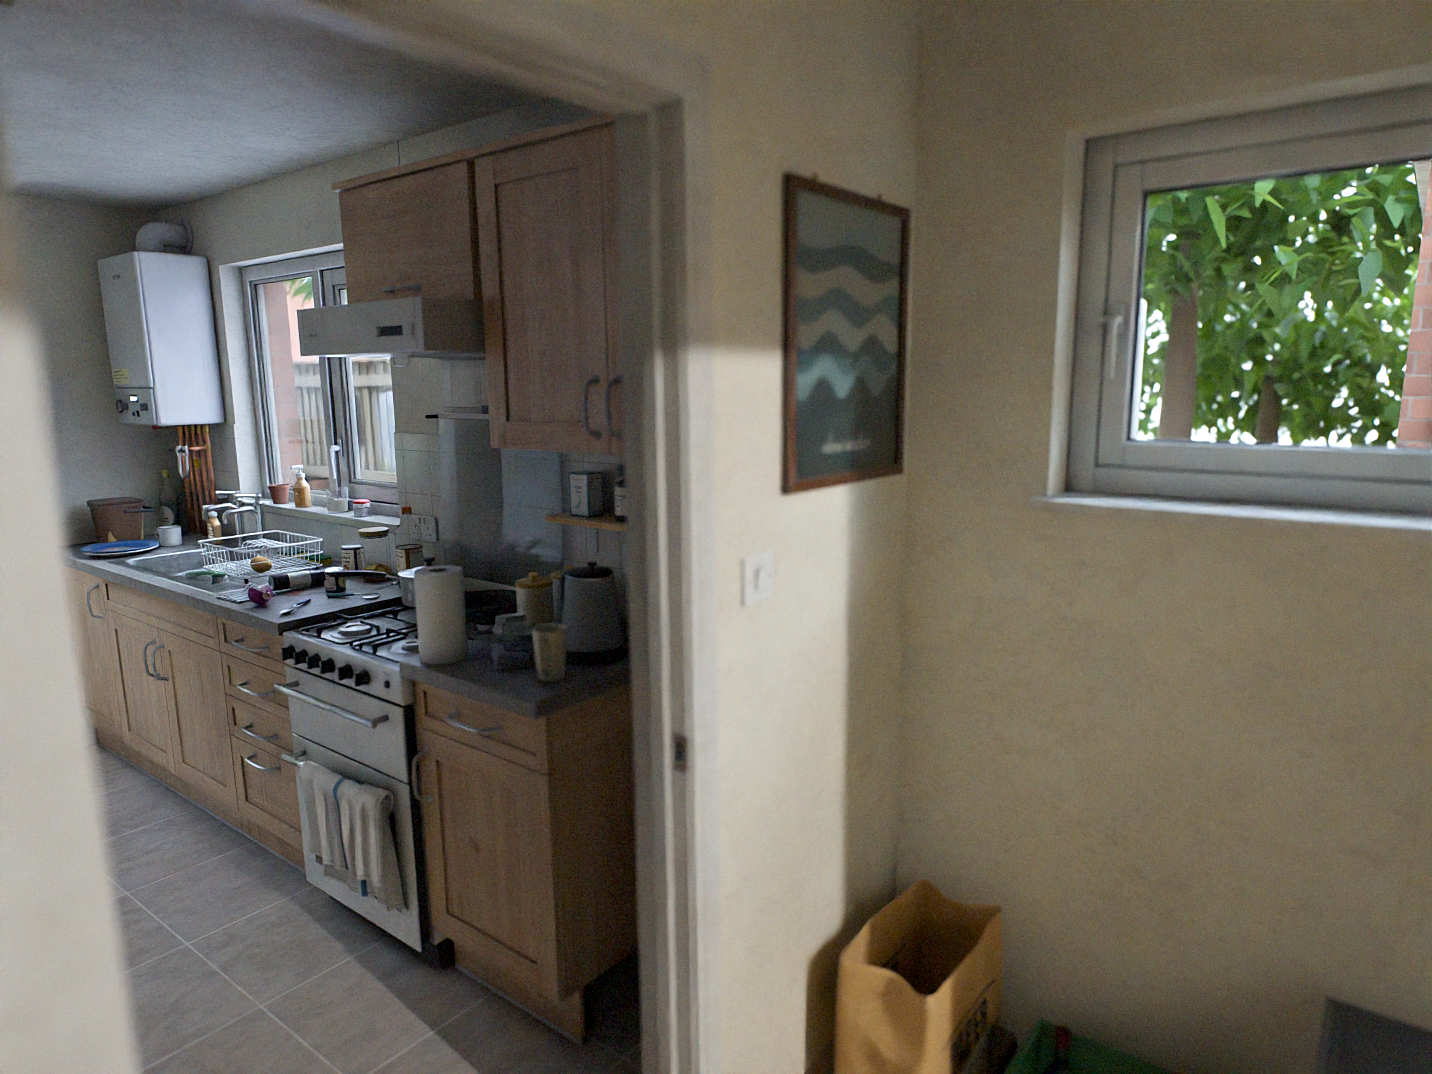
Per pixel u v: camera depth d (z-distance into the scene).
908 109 1.859
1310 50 1.474
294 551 3.578
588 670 2.186
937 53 1.845
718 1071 1.644
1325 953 1.657
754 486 1.570
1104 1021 1.934
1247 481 1.721
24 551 0.714
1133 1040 1.902
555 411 2.239
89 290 3.941
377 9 0.979
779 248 1.556
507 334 2.305
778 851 1.758
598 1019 2.314
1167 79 1.603
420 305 2.234
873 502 1.915
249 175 3.422
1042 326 1.798
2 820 0.712
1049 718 1.909
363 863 2.410
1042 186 1.759
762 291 1.530
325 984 2.460
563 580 2.351
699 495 1.434
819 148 1.620
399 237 2.507
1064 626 1.861
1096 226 1.816
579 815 2.136
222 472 4.076
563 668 2.117
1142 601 1.760
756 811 1.682
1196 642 1.712
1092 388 1.867
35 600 0.724
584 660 2.212
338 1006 2.373
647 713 1.543
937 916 2.073
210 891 2.917
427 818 2.380
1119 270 1.804
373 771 2.444
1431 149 1.490
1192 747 1.744
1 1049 0.722
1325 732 1.605
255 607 2.836
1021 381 1.840
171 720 3.369
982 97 1.803
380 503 3.504
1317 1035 1.685
